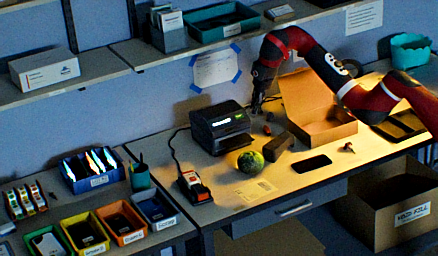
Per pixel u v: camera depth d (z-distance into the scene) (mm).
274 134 3355
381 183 3963
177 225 2852
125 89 3295
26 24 2975
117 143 3384
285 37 2883
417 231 3744
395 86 2789
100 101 3261
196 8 3301
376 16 3797
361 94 2878
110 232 2806
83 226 2852
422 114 2746
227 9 3301
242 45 3490
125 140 3398
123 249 2756
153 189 2991
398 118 3341
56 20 3025
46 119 3176
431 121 2727
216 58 3449
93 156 3214
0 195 3109
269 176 3081
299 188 2996
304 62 3699
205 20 3273
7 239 2857
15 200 2970
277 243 3529
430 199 3689
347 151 3195
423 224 3742
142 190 3033
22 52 3012
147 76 3321
